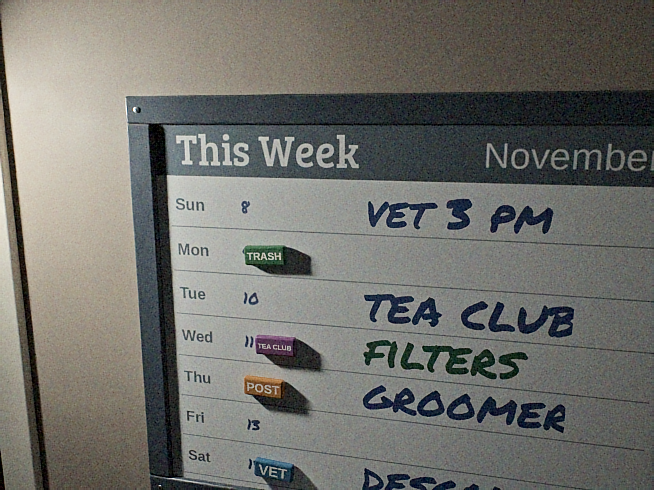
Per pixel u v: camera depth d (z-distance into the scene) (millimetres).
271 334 692
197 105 651
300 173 646
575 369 614
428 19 593
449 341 641
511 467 651
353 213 640
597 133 566
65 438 811
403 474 684
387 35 605
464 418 653
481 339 632
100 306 755
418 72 605
